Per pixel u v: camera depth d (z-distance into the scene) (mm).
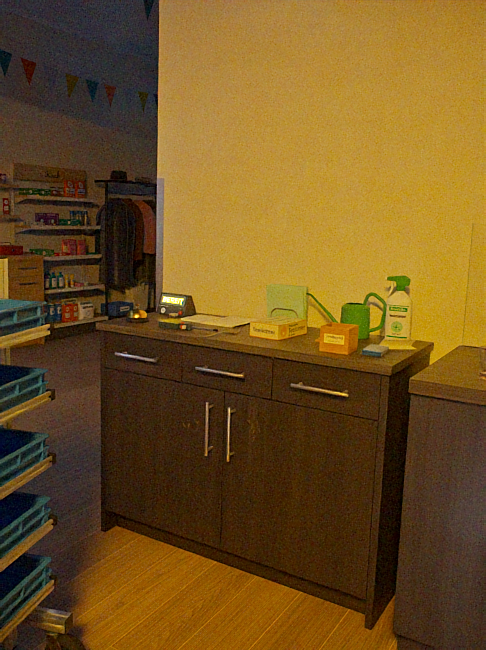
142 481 2567
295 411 2167
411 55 2298
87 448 3668
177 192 2897
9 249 6144
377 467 2038
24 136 6619
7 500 1825
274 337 2315
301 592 2323
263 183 2667
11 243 6608
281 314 2597
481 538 1778
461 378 1832
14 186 6340
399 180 2374
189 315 2781
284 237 2647
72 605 2202
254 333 2367
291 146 2581
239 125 2692
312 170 2547
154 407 2487
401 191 2375
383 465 2030
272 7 2551
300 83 2529
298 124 2554
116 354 2497
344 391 2044
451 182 2280
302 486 2188
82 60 7178
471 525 1788
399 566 1914
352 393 2051
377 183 2418
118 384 2571
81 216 7074
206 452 2330
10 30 6336
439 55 2249
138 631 2077
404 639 2011
